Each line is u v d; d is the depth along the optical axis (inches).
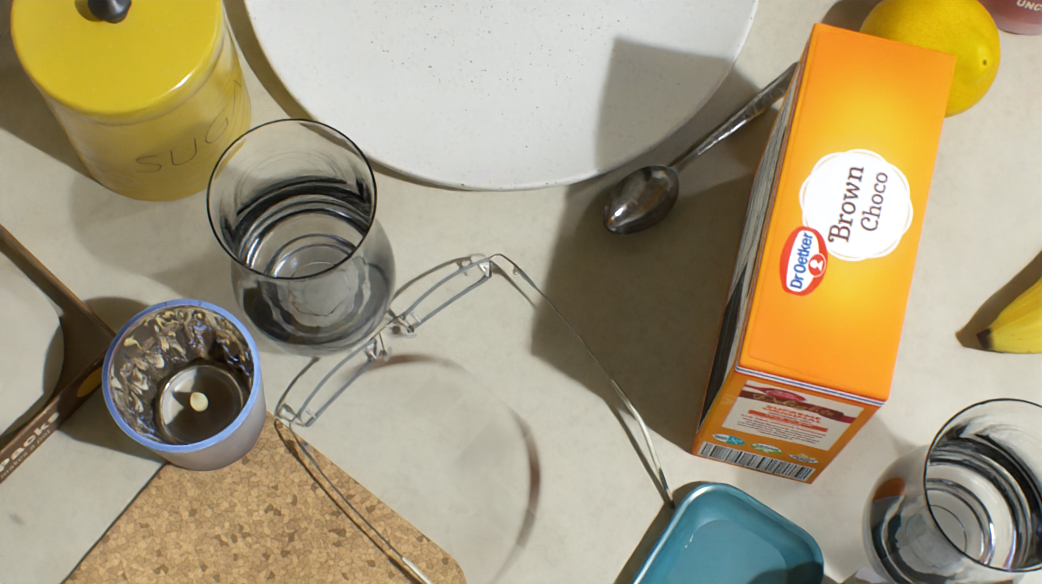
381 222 37.04
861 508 35.61
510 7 37.97
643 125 36.89
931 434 36.03
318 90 36.96
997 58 35.70
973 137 37.75
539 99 37.42
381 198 37.18
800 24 38.38
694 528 35.19
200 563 34.93
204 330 33.90
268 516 35.19
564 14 37.95
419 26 37.82
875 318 29.26
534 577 35.14
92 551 34.96
